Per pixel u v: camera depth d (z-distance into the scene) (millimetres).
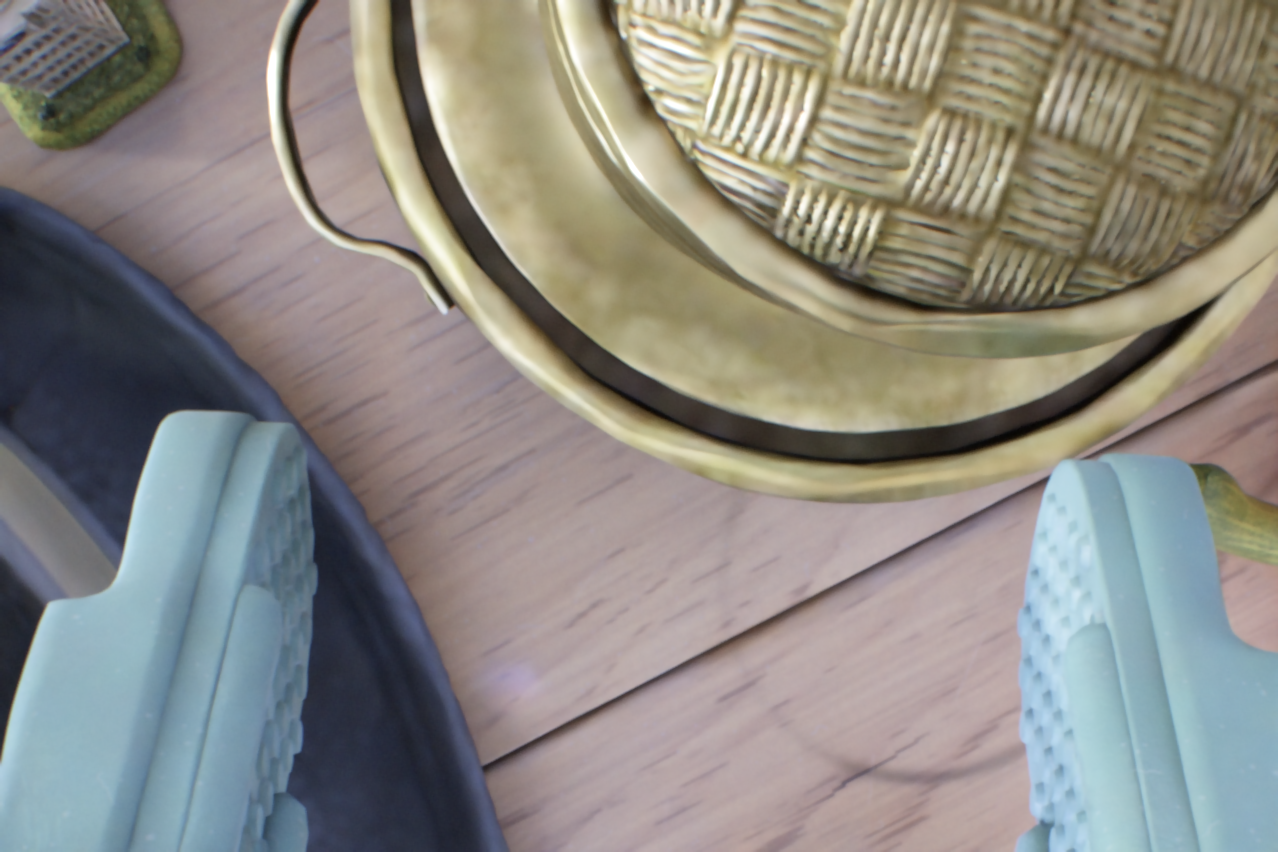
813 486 200
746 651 285
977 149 139
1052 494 168
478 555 277
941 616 287
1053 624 164
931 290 146
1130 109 140
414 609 261
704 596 282
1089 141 140
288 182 191
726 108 139
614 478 277
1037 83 138
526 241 190
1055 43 137
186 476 151
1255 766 137
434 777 273
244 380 248
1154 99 140
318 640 273
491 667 281
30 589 239
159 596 141
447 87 186
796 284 147
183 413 159
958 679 290
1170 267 150
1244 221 150
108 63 248
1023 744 293
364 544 257
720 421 200
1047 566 167
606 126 143
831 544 283
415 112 189
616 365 198
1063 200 142
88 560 256
